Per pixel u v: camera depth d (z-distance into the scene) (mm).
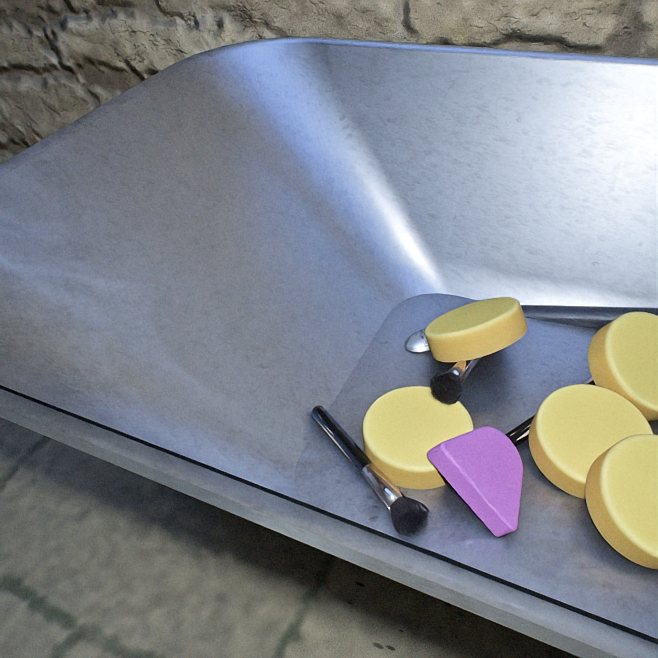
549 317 706
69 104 1079
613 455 496
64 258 564
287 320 672
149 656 798
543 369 654
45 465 1045
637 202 659
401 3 730
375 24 759
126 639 817
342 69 758
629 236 671
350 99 764
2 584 891
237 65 771
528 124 684
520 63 671
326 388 652
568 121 666
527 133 687
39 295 537
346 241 765
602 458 502
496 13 690
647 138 639
